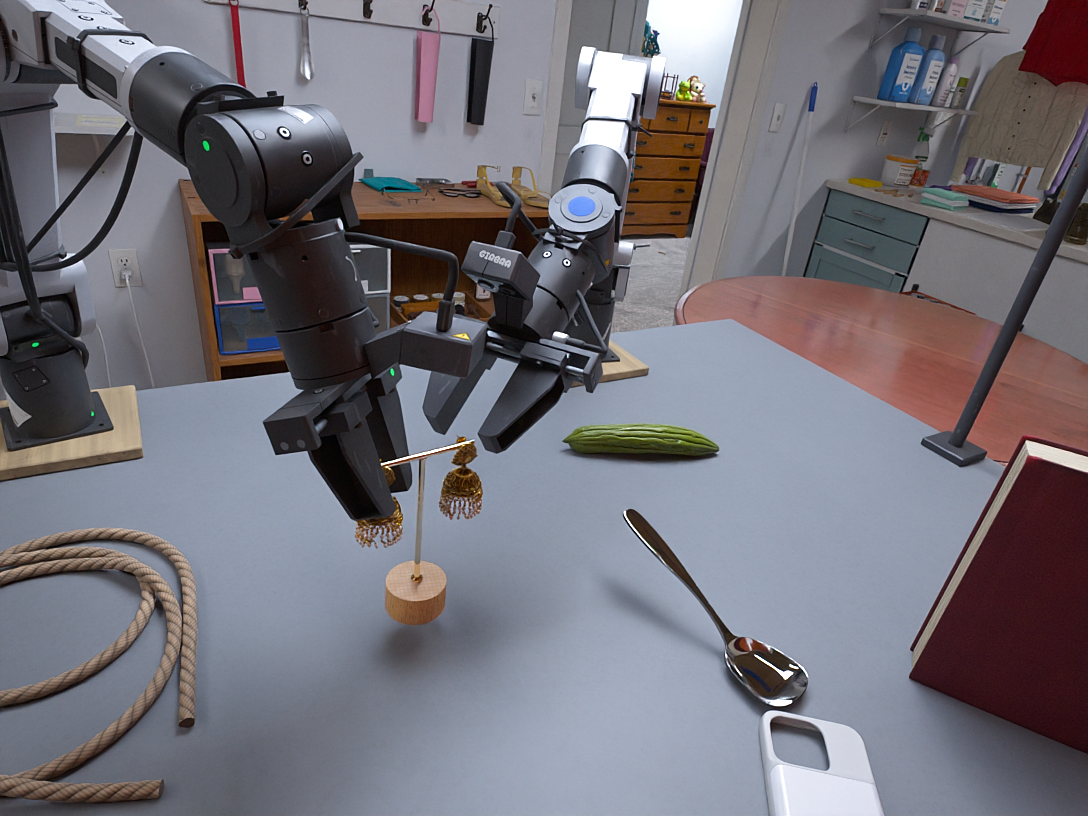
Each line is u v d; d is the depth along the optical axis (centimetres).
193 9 179.1
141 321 208.6
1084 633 48.5
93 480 66.0
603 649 55.3
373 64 206.6
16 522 59.9
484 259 47.6
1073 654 49.4
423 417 83.9
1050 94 320.8
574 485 75.0
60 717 44.8
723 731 49.9
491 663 52.7
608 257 60.6
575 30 349.8
